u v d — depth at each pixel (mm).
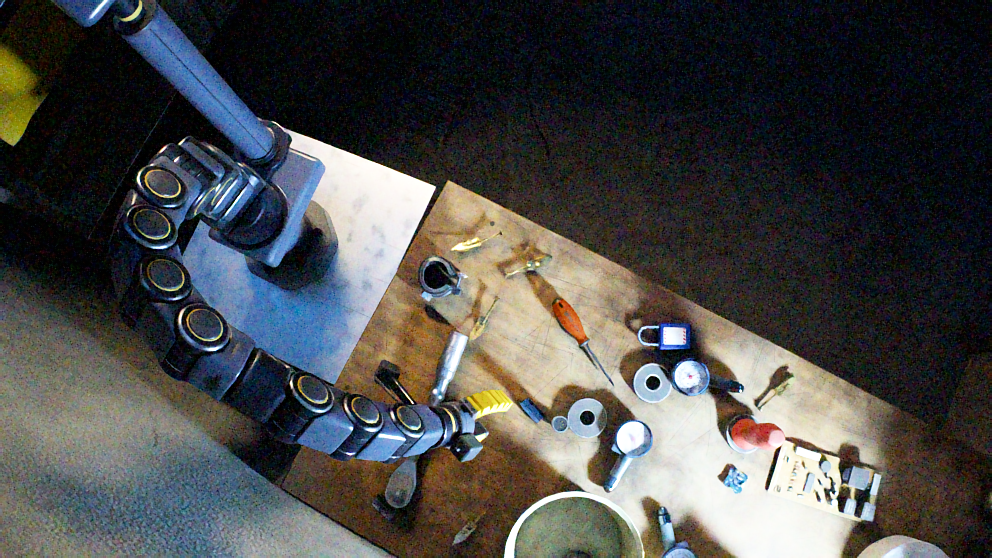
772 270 1785
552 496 790
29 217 1909
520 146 1881
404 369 914
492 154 1880
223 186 683
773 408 883
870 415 875
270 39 1986
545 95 1909
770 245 1799
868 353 1730
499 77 1926
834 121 1863
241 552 616
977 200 1800
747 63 1908
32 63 1130
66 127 1727
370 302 1098
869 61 1899
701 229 1815
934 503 845
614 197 1842
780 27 1929
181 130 1938
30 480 492
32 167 1692
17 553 385
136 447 724
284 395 539
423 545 867
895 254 1779
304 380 557
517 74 1926
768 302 1769
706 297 1778
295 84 1950
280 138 955
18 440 545
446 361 887
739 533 853
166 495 644
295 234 998
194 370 517
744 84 1895
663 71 1911
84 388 808
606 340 911
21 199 1364
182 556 536
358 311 1096
